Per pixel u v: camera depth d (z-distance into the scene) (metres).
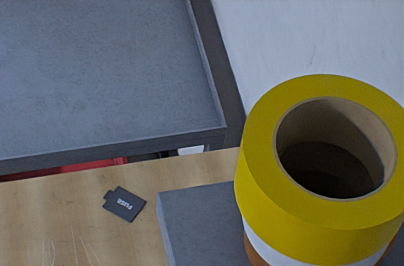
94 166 2.049
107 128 1.335
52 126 1.329
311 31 1.013
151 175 1.236
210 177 1.243
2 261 1.146
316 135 0.608
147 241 1.179
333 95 0.575
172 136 1.317
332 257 0.551
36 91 1.362
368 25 0.848
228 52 1.426
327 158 0.642
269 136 0.552
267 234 0.557
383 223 0.526
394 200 0.534
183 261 0.660
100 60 1.406
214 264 0.661
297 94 0.573
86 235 1.176
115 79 1.387
